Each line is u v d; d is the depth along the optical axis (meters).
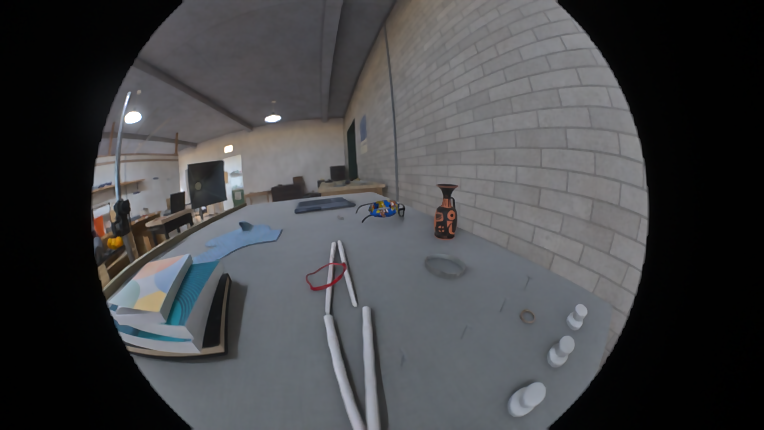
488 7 0.206
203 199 0.949
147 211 1.139
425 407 0.055
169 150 2.648
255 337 0.109
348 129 4.056
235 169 5.692
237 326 0.115
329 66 1.868
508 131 0.448
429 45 0.689
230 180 5.277
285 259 0.271
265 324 0.128
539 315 0.093
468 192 0.727
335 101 3.507
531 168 0.388
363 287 0.200
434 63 0.719
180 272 0.101
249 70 1.511
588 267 0.167
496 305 0.133
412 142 1.180
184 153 3.299
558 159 0.276
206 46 0.585
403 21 0.810
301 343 0.114
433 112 0.871
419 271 0.225
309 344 0.114
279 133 4.358
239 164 6.050
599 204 0.142
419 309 0.155
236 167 5.776
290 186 4.392
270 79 1.973
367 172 2.598
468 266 0.219
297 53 1.512
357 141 3.089
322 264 0.258
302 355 0.101
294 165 4.714
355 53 1.739
